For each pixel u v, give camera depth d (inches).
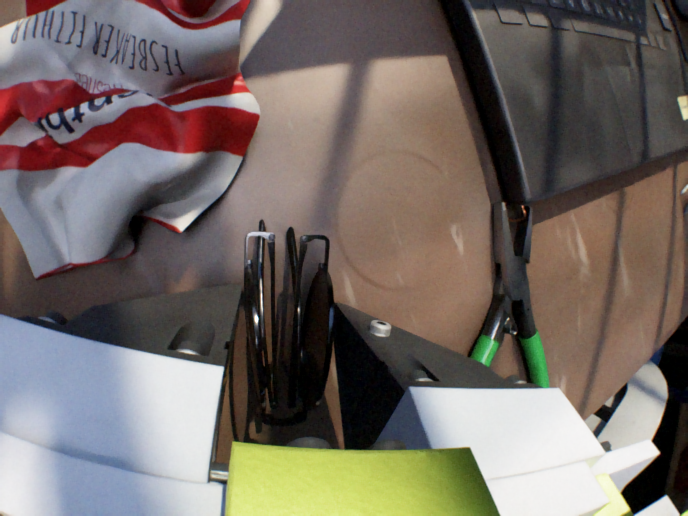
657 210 9.41
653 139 8.10
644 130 7.92
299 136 5.77
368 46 6.11
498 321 6.66
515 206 7.21
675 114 8.83
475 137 6.86
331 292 4.28
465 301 6.84
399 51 6.31
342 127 5.99
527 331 6.96
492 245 7.03
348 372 3.82
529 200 6.40
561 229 7.71
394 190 6.31
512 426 2.27
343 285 6.06
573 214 7.85
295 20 5.67
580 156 6.87
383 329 3.72
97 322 2.20
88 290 4.76
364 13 6.07
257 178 5.58
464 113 6.77
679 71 9.27
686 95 9.37
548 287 7.60
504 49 6.17
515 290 6.77
